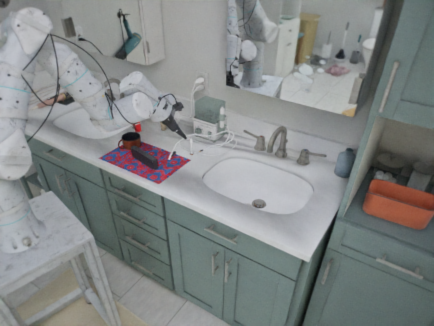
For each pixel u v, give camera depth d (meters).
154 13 1.540
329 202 1.274
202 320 1.801
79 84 1.127
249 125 1.621
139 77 1.215
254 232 1.156
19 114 0.966
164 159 1.496
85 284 1.774
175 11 1.538
